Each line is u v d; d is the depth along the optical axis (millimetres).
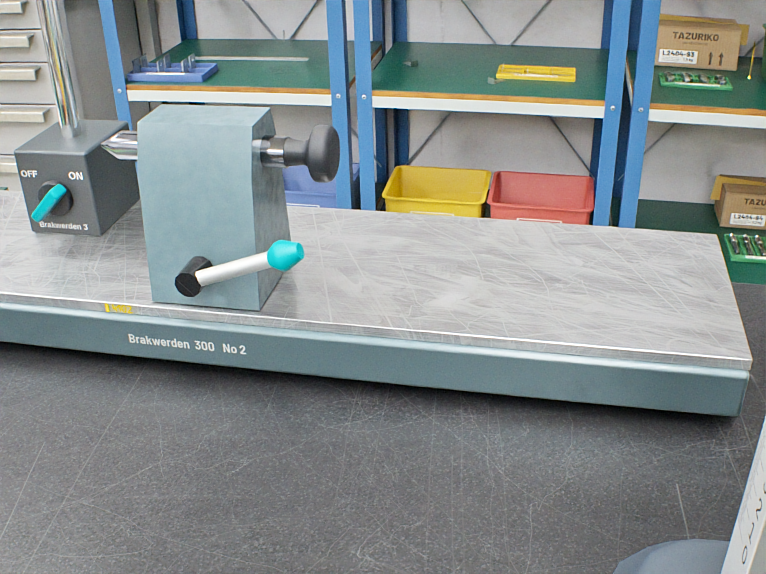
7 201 575
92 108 2154
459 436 411
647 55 1721
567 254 481
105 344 462
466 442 407
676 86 1863
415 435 413
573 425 415
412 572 340
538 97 1822
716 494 369
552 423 417
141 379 460
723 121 1757
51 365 474
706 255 475
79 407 440
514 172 2213
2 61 1971
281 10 2305
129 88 2019
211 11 2348
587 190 2182
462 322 424
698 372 393
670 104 1766
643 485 377
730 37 1934
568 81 1912
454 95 1860
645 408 410
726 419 413
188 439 416
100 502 379
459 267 472
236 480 390
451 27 2231
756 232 2147
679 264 467
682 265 466
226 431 420
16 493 385
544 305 435
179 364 471
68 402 444
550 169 2372
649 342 403
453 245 495
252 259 406
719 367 393
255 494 381
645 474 383
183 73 2011
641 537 350
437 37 2253
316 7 2281
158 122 414
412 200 2089
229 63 2135
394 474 390
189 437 417
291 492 382
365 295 449
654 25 1687
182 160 415
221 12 2343
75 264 491
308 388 448
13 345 493
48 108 2006
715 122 1762
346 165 1996
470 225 516
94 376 464
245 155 408
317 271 473
